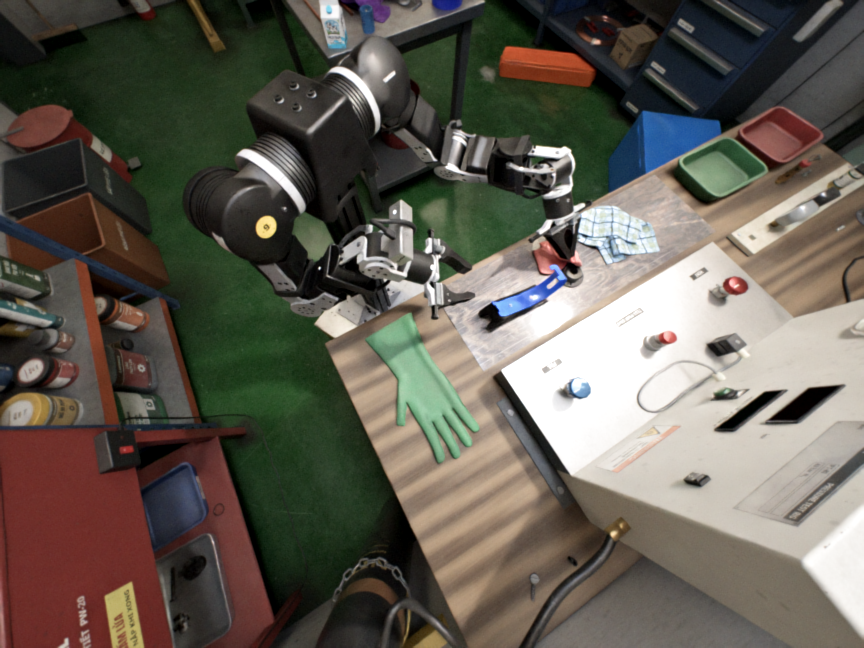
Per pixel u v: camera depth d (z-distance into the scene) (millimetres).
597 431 529
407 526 993
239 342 1552
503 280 708
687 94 1708
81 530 633
